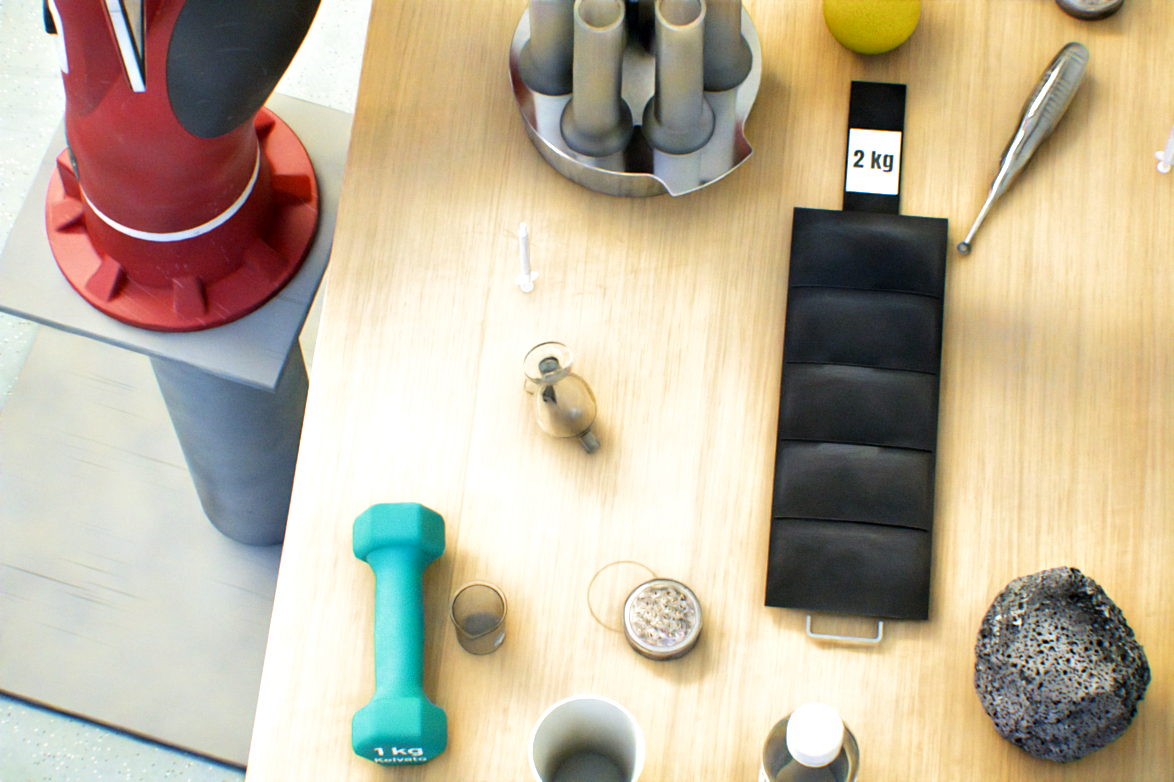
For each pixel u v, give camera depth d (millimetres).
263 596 2816
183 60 2029
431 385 2103
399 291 2133
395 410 2096
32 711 2788
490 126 2185
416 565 2009
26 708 2789
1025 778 1985
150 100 2062
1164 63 2198
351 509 2067
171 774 2762
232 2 2007
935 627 2028
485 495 2070
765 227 2149
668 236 2147
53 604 2816
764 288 2130
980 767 1989
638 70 2200
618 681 2015
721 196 2160
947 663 2017
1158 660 2017
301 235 2325
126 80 1916
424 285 2134
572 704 1928
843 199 2152
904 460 2053
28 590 2822
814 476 2043
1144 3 2218
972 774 1987
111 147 2128
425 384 2104
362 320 2124
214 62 2024
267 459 2659
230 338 2302
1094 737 1933
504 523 2061
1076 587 1934
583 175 2144
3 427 2888
